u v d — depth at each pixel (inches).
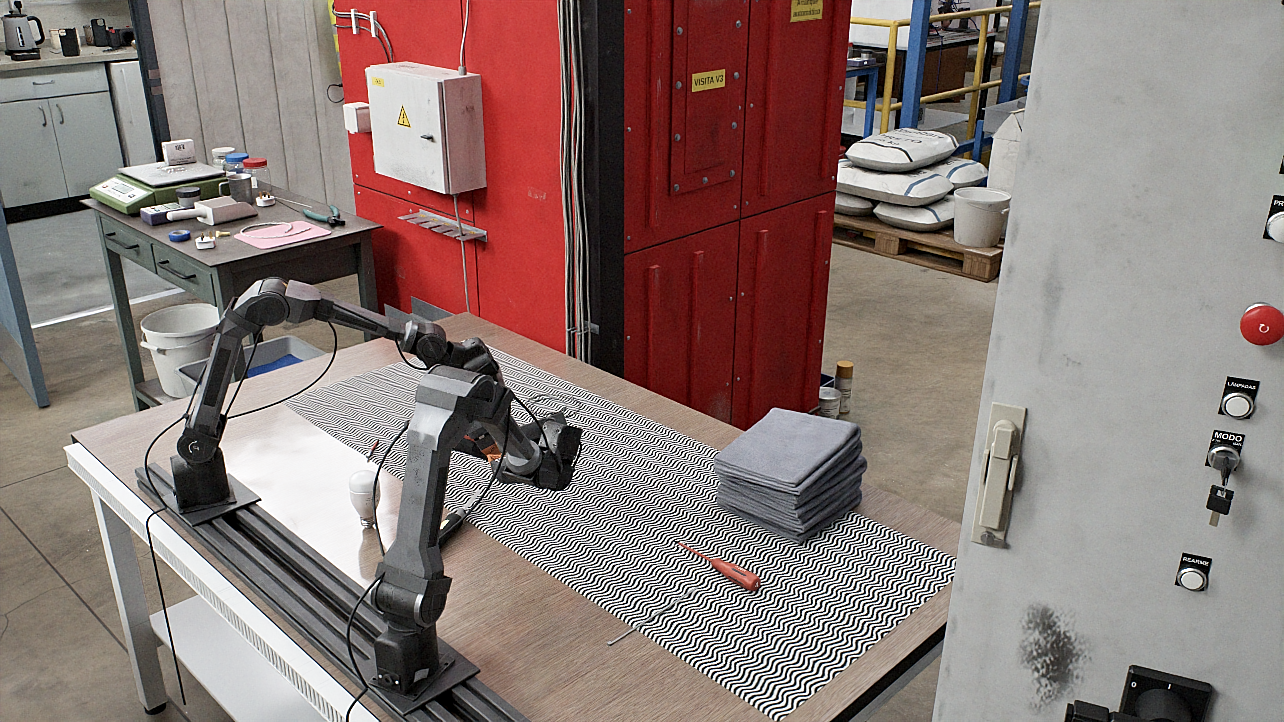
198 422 70.26
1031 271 45.23
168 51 188.33
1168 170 41.70
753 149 117.70
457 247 121.18
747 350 128.17
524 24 102.34
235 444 85.30
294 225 125.59
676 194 110.00
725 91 110.70
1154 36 40.19
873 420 154.14
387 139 115.14
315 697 59.74
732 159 114.97
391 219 129.41
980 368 171.57
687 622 64.74
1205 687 48.56
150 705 97.05
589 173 101.75
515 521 75.05
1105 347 45.18
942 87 393.24
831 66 123.20
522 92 105.43
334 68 212.28
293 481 80.00
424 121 109.30
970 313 194.39
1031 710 53.24
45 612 111.51
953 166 229.65
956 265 217.21
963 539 51.21
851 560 70.95
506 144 109.56
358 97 126.76
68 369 168.39
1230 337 43.07
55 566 119.13
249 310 67.92
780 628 64.28
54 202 247.83
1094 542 48.62
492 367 73.50
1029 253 44.99
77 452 84.12
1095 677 51.15
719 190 115.45
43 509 130.12
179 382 139.85
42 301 195.86
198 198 128.79
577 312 107.06
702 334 120.72
